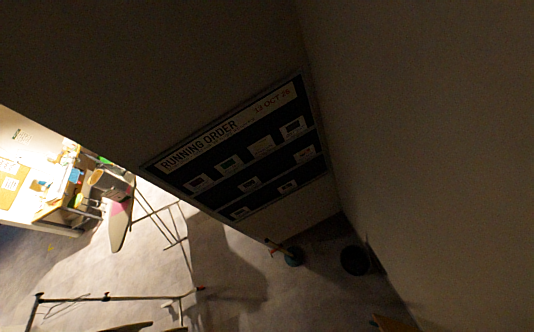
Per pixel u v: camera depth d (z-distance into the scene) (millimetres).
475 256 480
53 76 588
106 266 3199
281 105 908
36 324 3147
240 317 2125
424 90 361
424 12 293
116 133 766
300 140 1123
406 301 1547
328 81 735
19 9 483
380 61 427
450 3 259
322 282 2004
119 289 2886
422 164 477
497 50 240
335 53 583
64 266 3570
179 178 1026
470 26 252
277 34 702
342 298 1882
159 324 2416
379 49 411
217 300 2300
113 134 765
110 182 2336
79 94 638
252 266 2342
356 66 519
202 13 593
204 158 985
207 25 618
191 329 2251
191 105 785
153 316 2494
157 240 3069
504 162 300
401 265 1128
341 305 1859
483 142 313
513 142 275
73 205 3519
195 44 643
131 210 2297
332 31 537
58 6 498
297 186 1443
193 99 771
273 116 939
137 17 554
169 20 580
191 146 907
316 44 666
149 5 545
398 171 602
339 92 698
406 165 544
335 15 488
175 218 3151
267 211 1638
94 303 2930
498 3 219
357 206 1393
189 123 839
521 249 355
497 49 240
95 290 3042
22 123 3949
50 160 3982
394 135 523
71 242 3834
